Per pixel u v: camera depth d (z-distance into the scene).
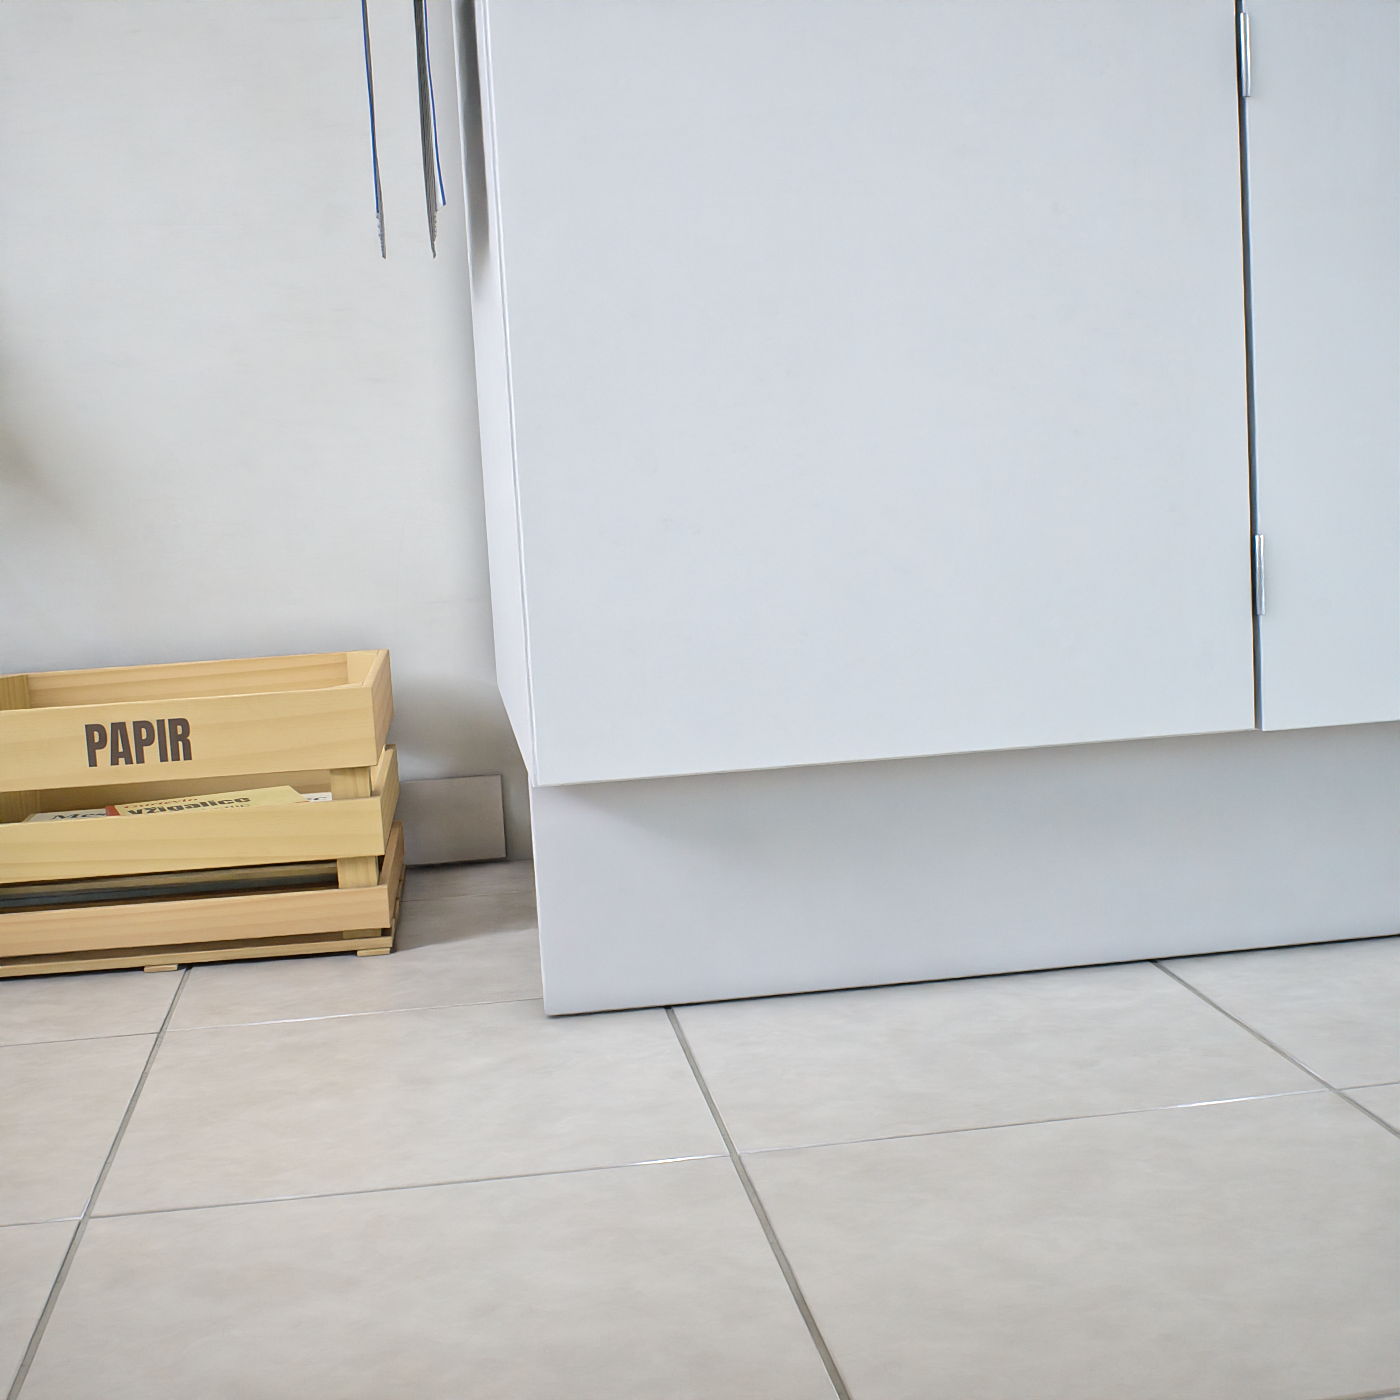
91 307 1.724
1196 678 1.286
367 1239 0.974
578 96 1.192
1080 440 1.257
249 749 1.486
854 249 1.225
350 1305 0.899
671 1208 0.992
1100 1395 0.776
